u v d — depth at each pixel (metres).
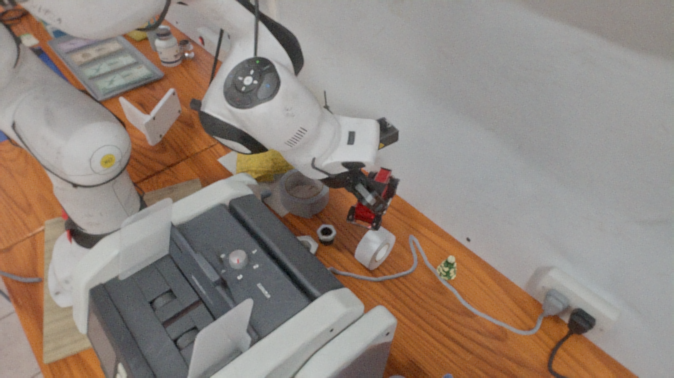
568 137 0.603
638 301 0.647
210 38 1.269
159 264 0.527
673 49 0.462
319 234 0.878
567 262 0.713
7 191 0.986
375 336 0.477
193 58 1.383
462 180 0.806
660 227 0.567
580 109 0.571
